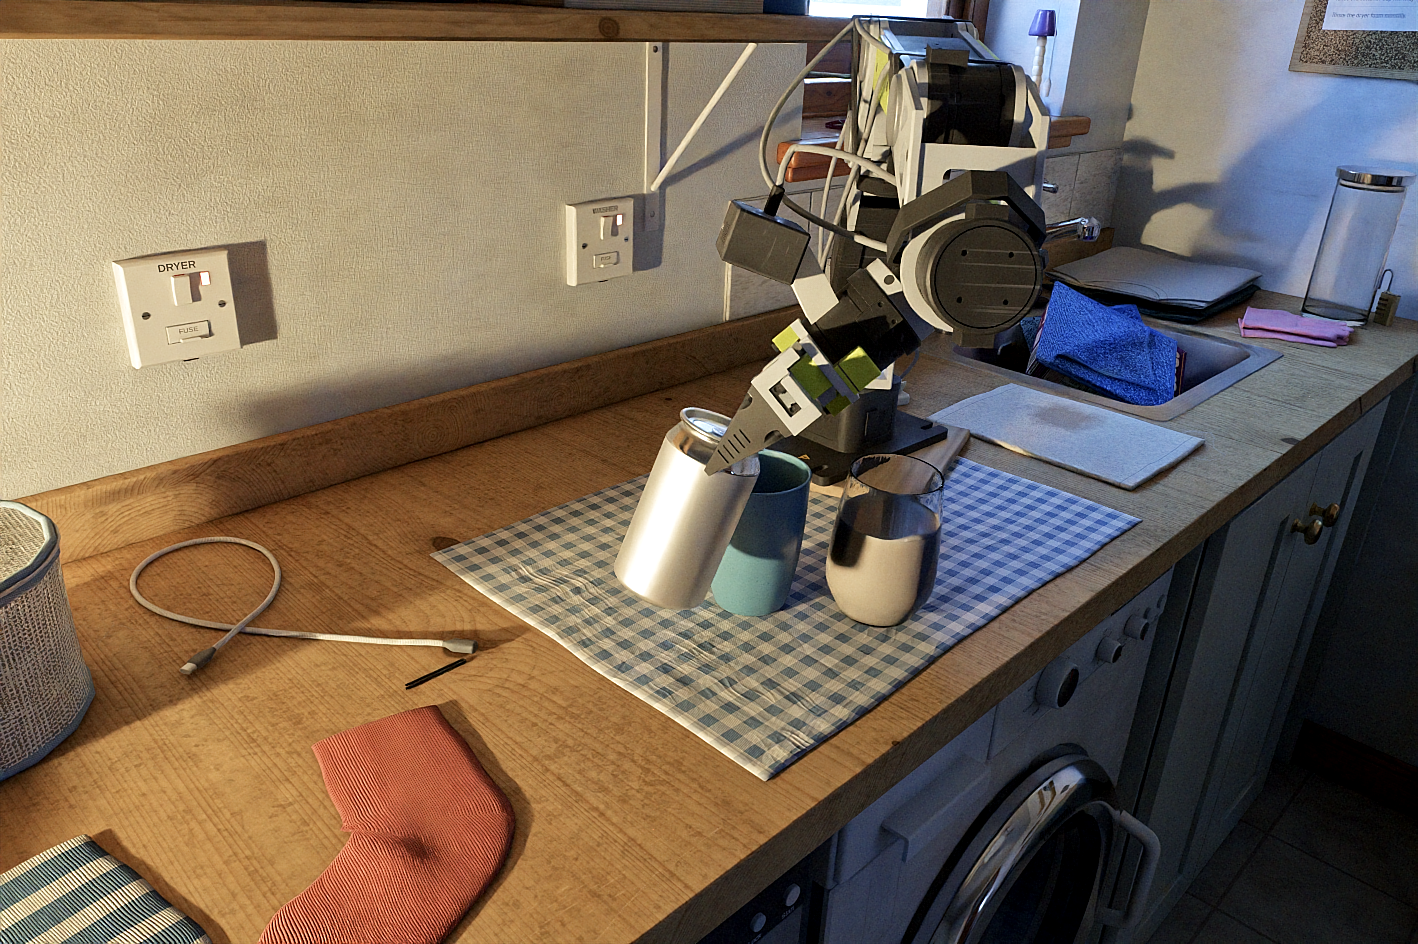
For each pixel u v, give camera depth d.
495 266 1.092
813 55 1.612
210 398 0.923
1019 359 1.681
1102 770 1.119
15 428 0.820
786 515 0.786
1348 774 2.050
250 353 0.935
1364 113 1.754
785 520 0.788
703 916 0.587
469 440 1.113
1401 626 1.928
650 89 1.161
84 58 0.776
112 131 0.804
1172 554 1.012
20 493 0.838
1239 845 1.898
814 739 0.698
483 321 1.103
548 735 0.692
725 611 0.839
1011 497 1.059
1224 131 1.910
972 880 0.952
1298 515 1.376
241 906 0.554
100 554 0.878
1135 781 1.315
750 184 1.328
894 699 0.745
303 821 0.612
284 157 0.902
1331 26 1.738
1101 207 2.045
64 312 0.819
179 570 0.860
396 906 0.553
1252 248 1.930
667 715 0.716
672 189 1.236
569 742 0.687
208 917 0.547
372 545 0.912
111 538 0.879
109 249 0.828
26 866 0.564
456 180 1.028
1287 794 2.029
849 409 1.068
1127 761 1.315
